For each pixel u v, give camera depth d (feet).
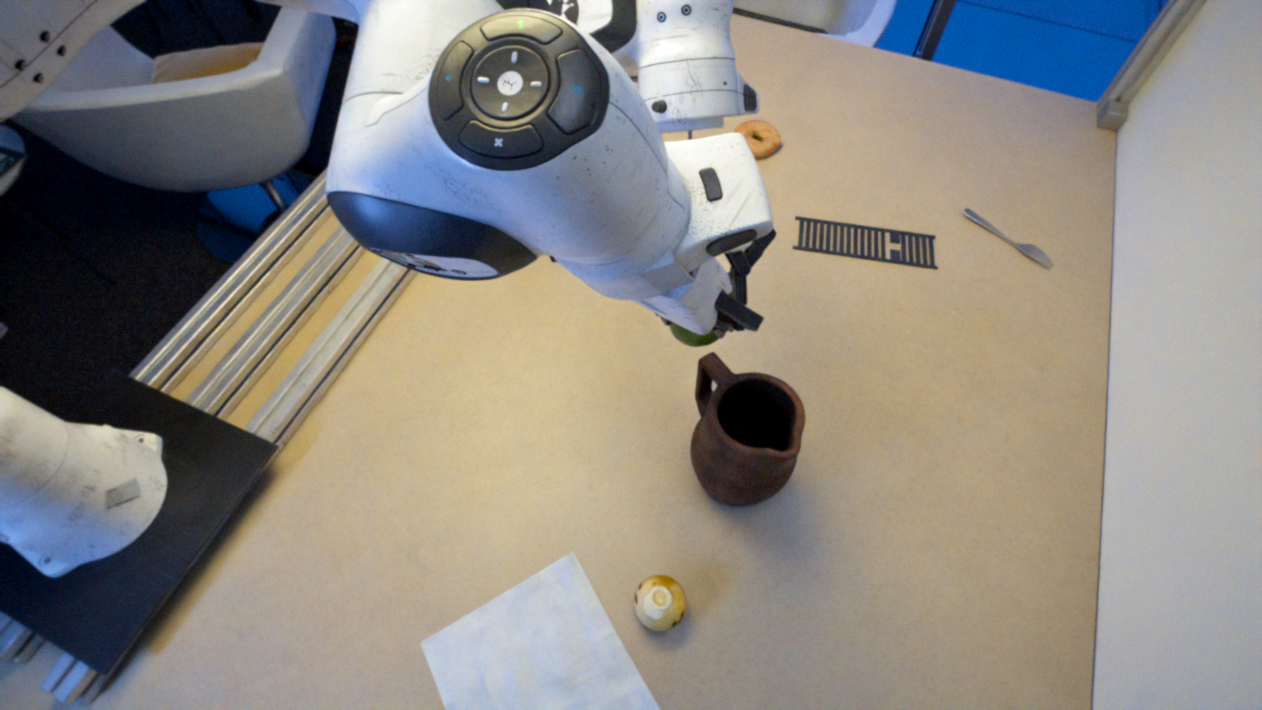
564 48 0.808
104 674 2.225
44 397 6.175
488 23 0.825
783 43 4.420
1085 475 2.771
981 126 3.971
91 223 7.376
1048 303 3.256
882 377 3.028
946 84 4.189
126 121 5.169
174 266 7.035
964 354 3.095
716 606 2.491
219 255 7.071
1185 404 2.394
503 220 0.947
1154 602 2.181
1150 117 3.548
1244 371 2.145
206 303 3.092
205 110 5.236
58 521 2.226
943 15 6.921
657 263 1.162
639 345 3.121
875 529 2.649
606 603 2.497
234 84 5.121
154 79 6.115
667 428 2.890
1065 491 2.733
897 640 2.425
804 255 3.420
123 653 2.369
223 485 2.588
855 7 6.532
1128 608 2.303
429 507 2.697
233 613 2.472
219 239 7.194
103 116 5.090
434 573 2.555
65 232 7.304
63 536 2.281
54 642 2.273
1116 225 3.508
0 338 6.536
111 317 6.675
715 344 3.125
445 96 0.813
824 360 3.077
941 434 2.874
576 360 3.077
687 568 2.567
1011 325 3.185
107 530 2.376
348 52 8.866
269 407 2.796
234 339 3.139
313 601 2.497
